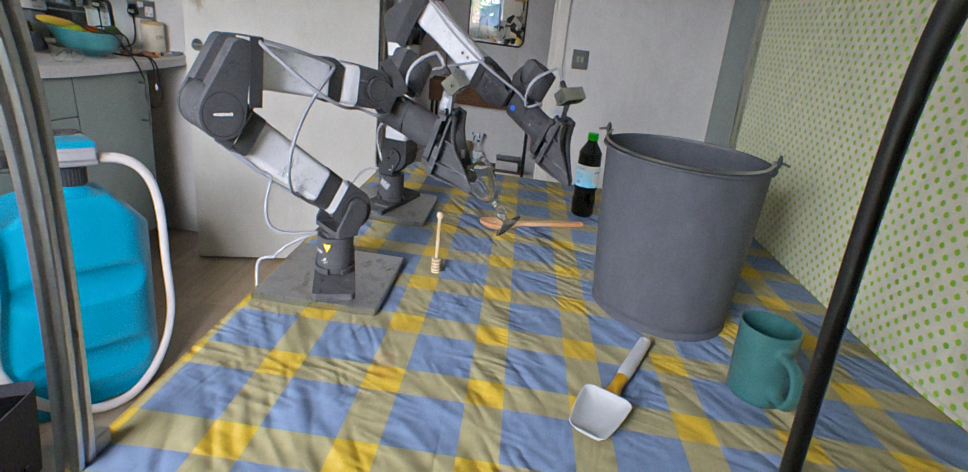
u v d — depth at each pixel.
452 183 0.972
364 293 0.938
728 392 0.827
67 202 1.729
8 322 1.745
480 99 4.549
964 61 0.907
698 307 0.925
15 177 0.481
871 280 1.025
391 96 0.931
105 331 1.903
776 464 0.698
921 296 0.912
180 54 3.035
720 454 0.701
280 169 0.845
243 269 2.966
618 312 0.981
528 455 0.656
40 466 1.706
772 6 1.569
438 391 0.743
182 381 0.703
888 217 1.001
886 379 0.922
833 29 1.247
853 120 1.133
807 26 1.361
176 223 3.327
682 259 0.893
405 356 0.807
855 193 1.098
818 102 1.270
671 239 0.888
